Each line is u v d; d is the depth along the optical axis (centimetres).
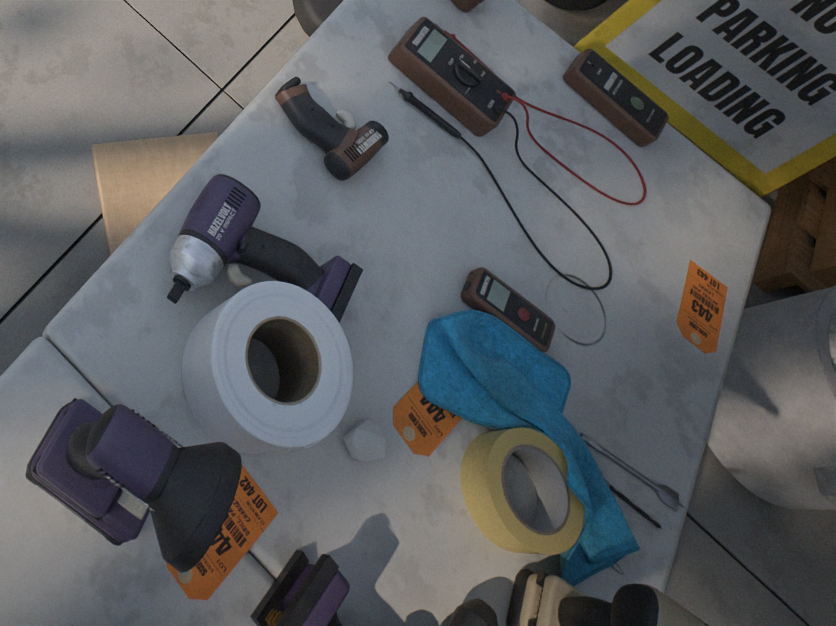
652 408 97.8
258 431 74.5
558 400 94.9
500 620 80.9
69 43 189.6
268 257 89.9
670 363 101.9
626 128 119.7
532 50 125.2
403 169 106.9
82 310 86.4
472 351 94.3
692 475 94.6
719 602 159.9
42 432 79.2
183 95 190.2
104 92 185.0
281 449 77.3
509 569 83.7
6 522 74.4
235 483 58.5
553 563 85.2
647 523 90.1
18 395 80.3
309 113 103.6
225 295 91.4
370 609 78.4
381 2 122.2
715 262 112.4
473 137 112.9
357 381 90.1
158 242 92.7
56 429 75.7
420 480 86.2
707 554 164.4
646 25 206.8
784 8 188.8
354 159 101.1
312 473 83.7
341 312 86.3
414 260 100.1
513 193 109.6
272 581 77.7
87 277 161.4
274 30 207.9
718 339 105.7
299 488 82.6
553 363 96.1
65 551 74.4
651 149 120.6
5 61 182.6
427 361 93.2
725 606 159.8
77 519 76.0
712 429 172.4
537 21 128.9
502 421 90.2
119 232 166.4
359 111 110.1
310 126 102.9
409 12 122.6
